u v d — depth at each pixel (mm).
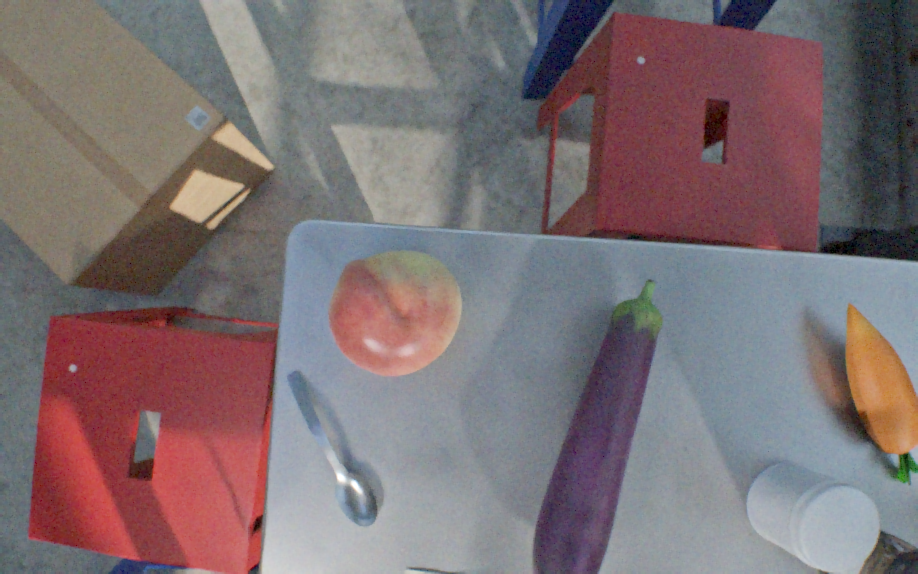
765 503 463
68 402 779
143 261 1077
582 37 1033
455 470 488
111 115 947
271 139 1259
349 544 483
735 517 490
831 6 1300
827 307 501
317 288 494
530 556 485
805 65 824
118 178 941
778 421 495
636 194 809
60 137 942
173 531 772
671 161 812
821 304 501
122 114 948
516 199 1261
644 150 812
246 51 1269
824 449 494
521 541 485
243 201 1243
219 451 779
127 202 940
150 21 1269
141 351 784
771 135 817
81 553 1201
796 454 493
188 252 1206
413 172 1260
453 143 1265
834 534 410
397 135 1264
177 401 782
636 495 489
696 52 822
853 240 1210
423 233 498
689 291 500
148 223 996
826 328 500
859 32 1298
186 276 1239
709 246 503
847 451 494
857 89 1290
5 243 1236
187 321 1234
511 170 1264
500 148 1267
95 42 954
